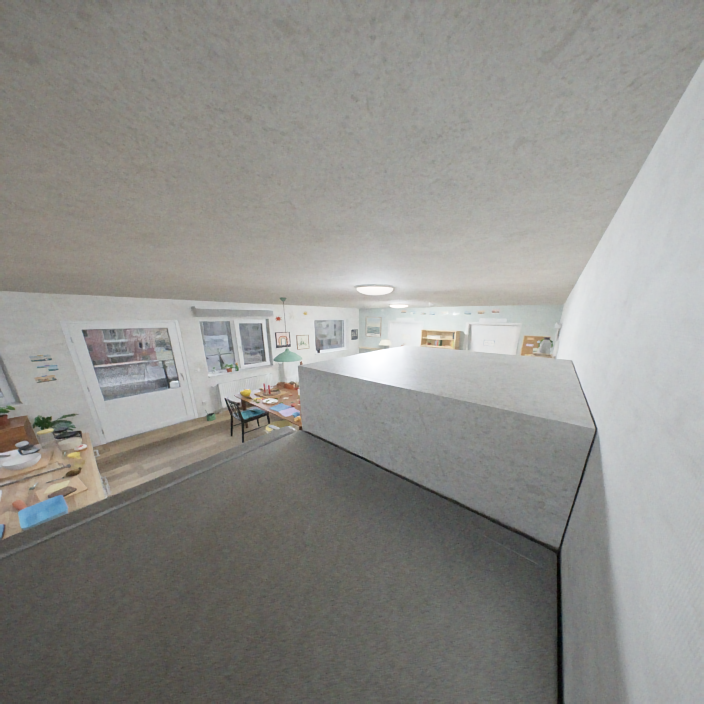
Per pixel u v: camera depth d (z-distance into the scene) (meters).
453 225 0.600
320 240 0.726
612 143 0.315
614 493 0.193
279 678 0.211
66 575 0.293
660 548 0.121
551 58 0.212
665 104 0.257
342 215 0.545
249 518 0.378
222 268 1.168
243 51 0.209
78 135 0.308
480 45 0.203
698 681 0.084
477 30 0.192
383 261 0.995
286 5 0.177
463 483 0.406
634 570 0.140
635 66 0.219
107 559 0.313
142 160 0.357
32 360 2.619
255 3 0.176
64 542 0.336
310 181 0.409
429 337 5.342
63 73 0.229
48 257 0.969
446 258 0.937
